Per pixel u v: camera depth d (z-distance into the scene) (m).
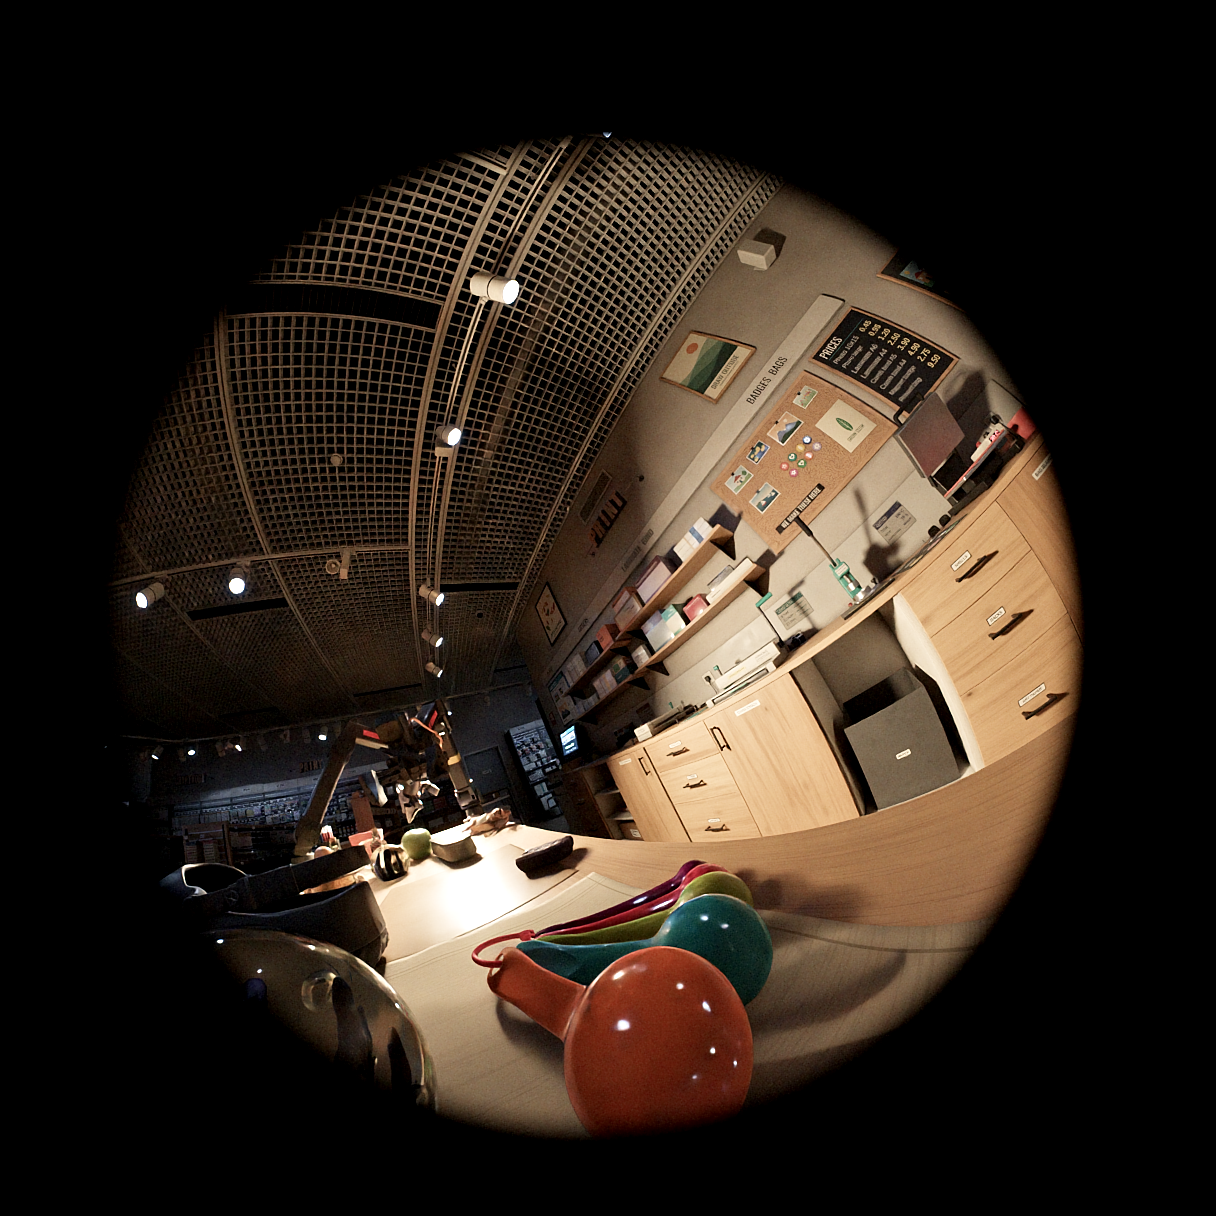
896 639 0.790
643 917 0.077
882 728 0.580
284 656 2.213
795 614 1.250
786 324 0.737
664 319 1.374
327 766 0.432
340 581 2.060
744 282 0.749
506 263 0.828
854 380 0.612
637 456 2.017
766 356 0.944
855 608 0.689
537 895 0.151
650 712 2.279
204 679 1.344
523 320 1.132
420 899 0.179
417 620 3.204
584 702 2.741
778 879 0.069
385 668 3.693
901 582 0.476
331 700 3.499
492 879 0.211
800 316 0.643
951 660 0.350
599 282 0.911
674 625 1.742
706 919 0.050
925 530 0.591
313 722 2.608
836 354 0.612
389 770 0.337
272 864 1.176
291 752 3.138
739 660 1.578
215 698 1.637
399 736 0.378
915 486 0.576
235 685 1.833
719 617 1.682
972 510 0.233
